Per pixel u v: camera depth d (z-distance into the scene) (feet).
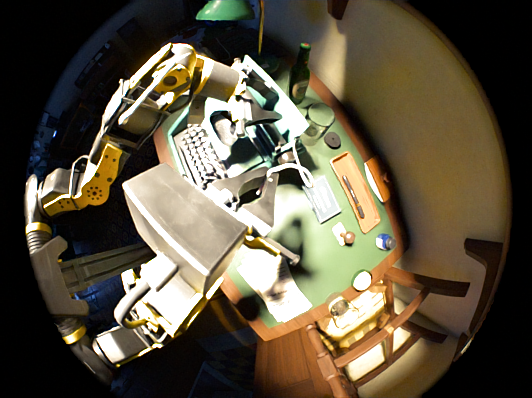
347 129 1.360
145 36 2.105
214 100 1.070
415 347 0.694
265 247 0.529
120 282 3.792
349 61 0.896
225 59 1.352
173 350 2.839
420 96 0.514
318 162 1.351
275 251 0.531
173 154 1.268
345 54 0.860
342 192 1.343
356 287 1.220
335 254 1.330
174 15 2.009
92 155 0.319
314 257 1.331
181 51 0.323
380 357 1.032
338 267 1.326
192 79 0.468
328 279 1.324
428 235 1.011
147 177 0.208
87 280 0.382
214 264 0.170
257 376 1.626
